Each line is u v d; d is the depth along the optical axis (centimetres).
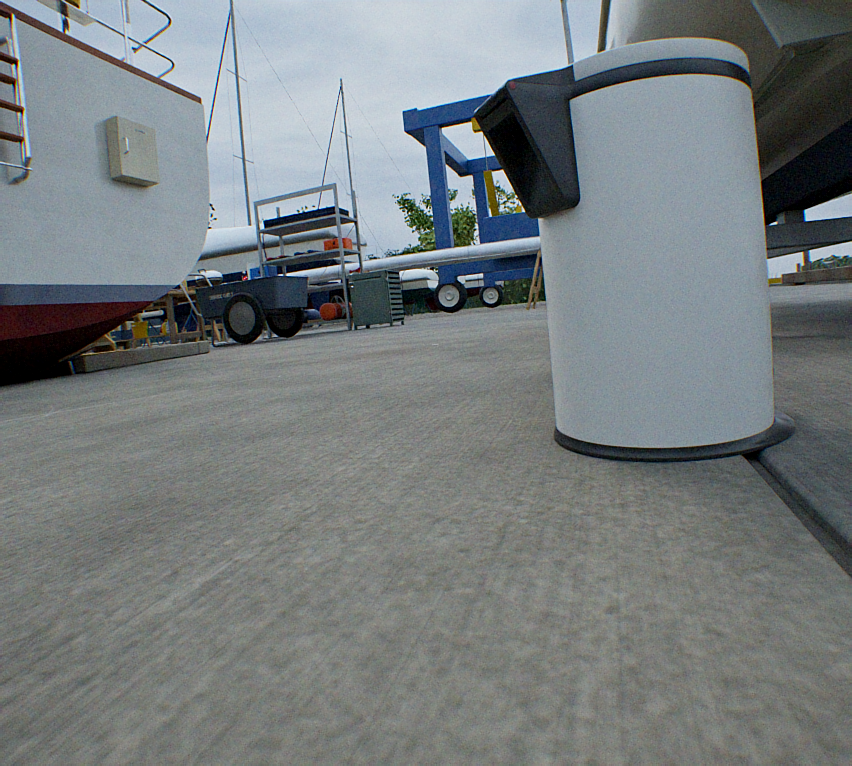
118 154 244.3
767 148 102.5
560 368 38.8
